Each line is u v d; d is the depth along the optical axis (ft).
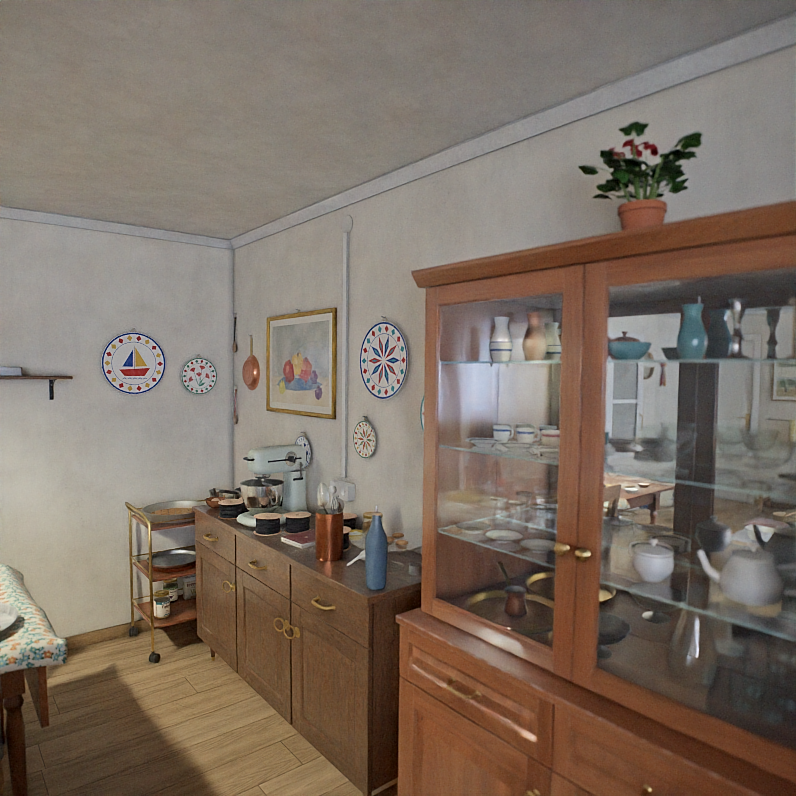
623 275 4.207
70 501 10.418
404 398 7.961
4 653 5.387
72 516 10.448
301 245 10.017
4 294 9.620
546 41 4.644
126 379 10.926
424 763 5.686
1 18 4.284
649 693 4.101
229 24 4.449
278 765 7.472
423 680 5.669
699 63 4.741
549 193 6.055
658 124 5.121
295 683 7.529
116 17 4.327
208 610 9.855
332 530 7.333
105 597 10.859
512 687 4.795
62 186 8.447
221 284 12.075
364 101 5.776
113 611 10.959
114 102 5.767
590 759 4.224
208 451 12.055
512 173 6.428
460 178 7.050
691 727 3.861
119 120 6.198
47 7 4.171
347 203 8.859
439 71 5.167
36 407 10.009
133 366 10.998
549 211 6.062
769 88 4.407
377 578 6.358
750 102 4.520
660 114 5.103
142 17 4.336
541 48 4.751
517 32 4.528
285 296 10.488
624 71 5.079
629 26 4.394
